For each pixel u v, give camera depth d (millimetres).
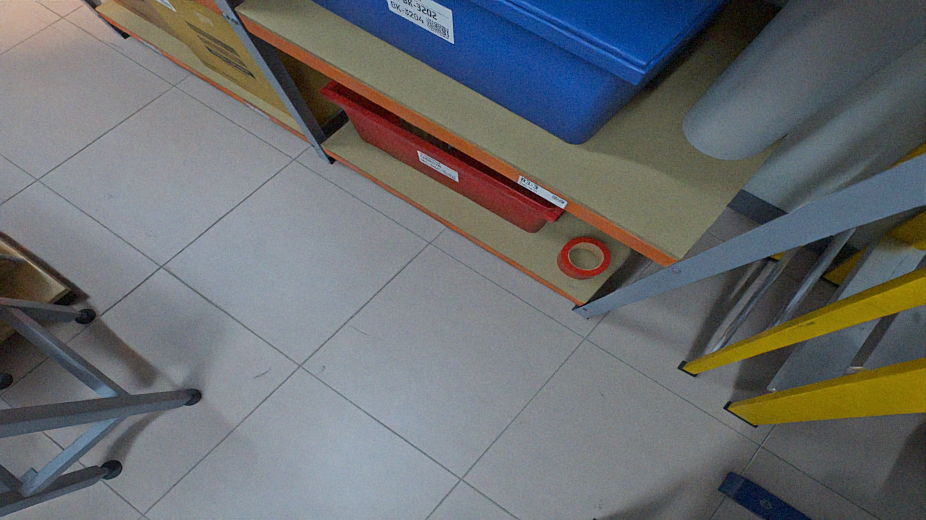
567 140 632
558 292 1089
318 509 1005
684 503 1017
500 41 523
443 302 1158
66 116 1321
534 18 438
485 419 1069
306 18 709
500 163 651
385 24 643
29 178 1256
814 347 855
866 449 1058
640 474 1035
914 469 1046
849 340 860
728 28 712
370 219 1228
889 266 908
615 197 616
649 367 1111
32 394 1076
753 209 1198
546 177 624
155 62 1386
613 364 1113
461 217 1104
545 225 1100
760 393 1095
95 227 1212
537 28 447
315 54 688
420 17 574
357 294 1162
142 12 1233
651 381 1101
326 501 1010
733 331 993
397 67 681
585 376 1103
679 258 591
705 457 1048
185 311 1142
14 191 1242
